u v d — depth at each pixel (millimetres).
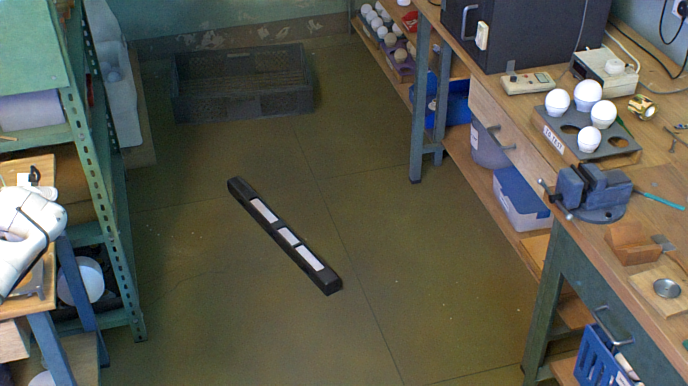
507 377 2291
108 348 2406
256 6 3790
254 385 2286
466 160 2842
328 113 3426
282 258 2707
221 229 2833
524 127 1939
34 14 1666
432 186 3006
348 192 2987
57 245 2004
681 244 1565
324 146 3229
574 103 1931
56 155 2275
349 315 2493
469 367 2322
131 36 3717
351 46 3904
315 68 3738
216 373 2323
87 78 2731
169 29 3746
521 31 2076
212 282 2621
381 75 3675
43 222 1132
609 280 1528
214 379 2305
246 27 3847
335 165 3125
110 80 3069
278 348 2393
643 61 2182
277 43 3944
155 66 3783
